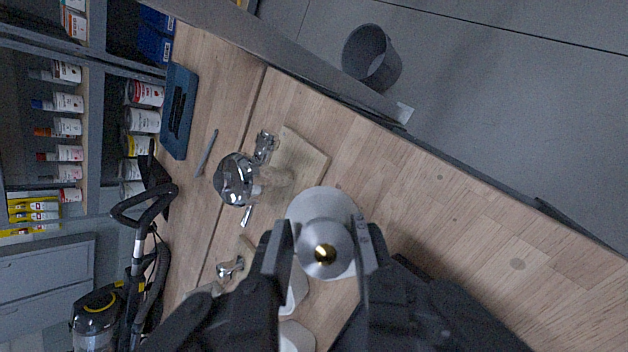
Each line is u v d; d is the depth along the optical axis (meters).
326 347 0.487
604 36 0.800
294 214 0.145
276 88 0.520
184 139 0.787
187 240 0.870
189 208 0.839
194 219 0.821
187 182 0.833
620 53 0.784
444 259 0.336
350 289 0.439
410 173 0.356
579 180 0.858
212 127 0.700
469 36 1.025
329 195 0.150
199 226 0.802
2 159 1.658
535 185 0.930
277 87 0.518
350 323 0.440
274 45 0.491
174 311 0.078
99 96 1.463
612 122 0.802
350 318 0.413
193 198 0.814
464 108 1.055
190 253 0.862
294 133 0.475
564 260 0.262
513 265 0.289
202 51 0.701
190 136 0.792
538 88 0.905
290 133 0.480
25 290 2.128
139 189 2.035
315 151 0.443
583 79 0.834
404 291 0.075
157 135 1.910
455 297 0.070
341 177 0.433
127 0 1.627
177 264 0.946
